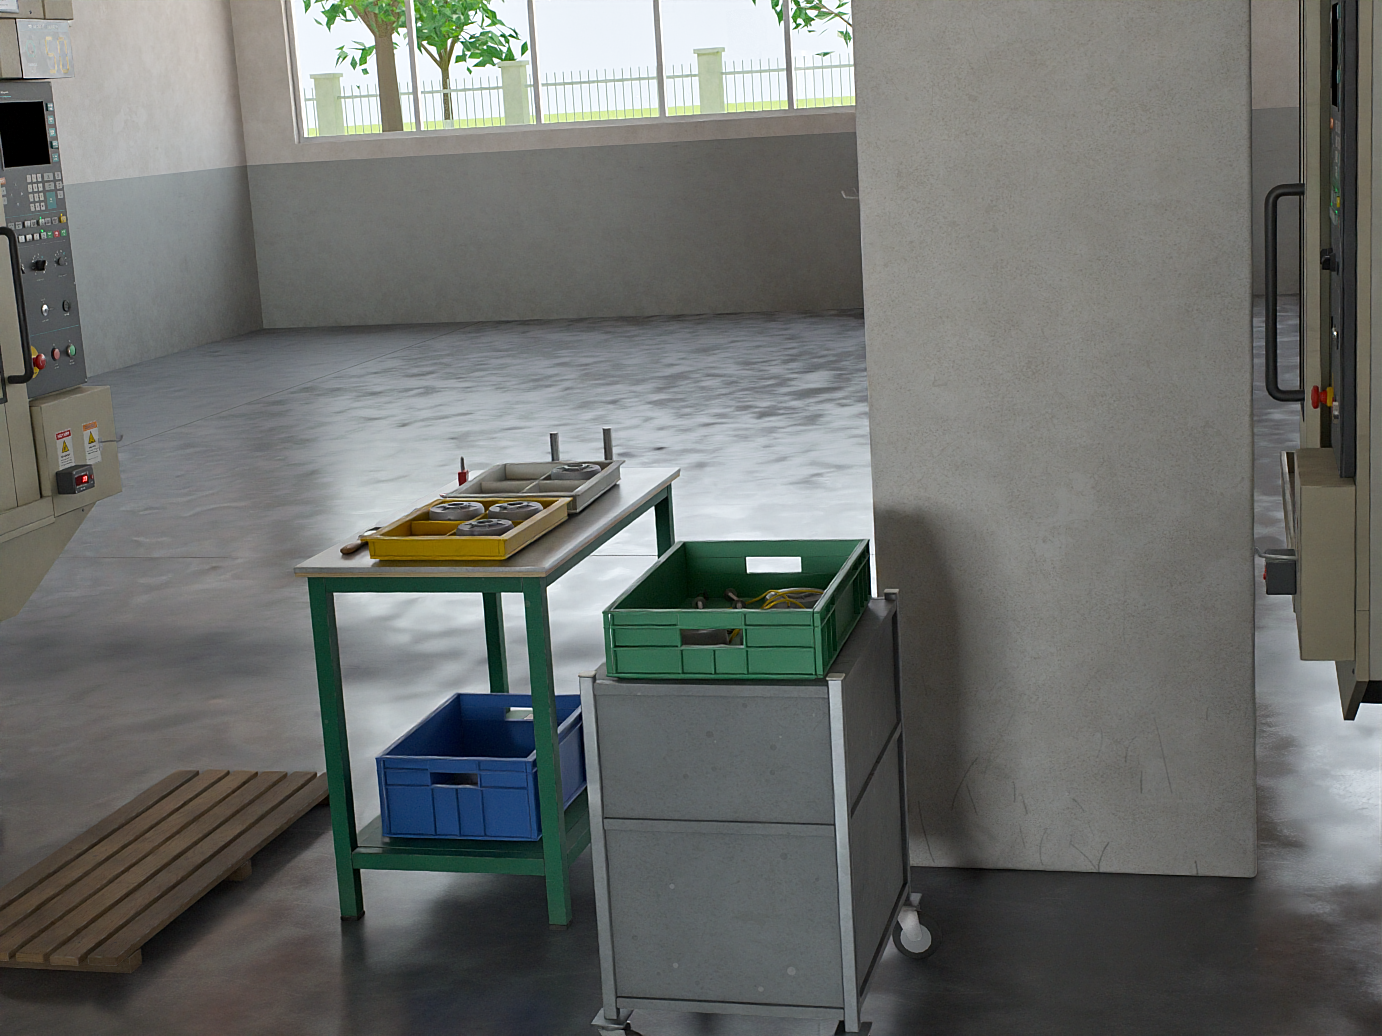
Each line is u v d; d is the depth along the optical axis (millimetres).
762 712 3568
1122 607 4481
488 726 5055
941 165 4380
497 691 5532
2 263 5127
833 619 3668
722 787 3615
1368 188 3211
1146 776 4546
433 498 5123
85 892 4730
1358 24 3167
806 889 3616
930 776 4666
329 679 4498
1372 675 3363
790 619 3543
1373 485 3301
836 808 3560
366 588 4433
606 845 3692
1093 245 4338
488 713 5047
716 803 3624
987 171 4359
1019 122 4323
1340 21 3198
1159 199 4287
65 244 5478
